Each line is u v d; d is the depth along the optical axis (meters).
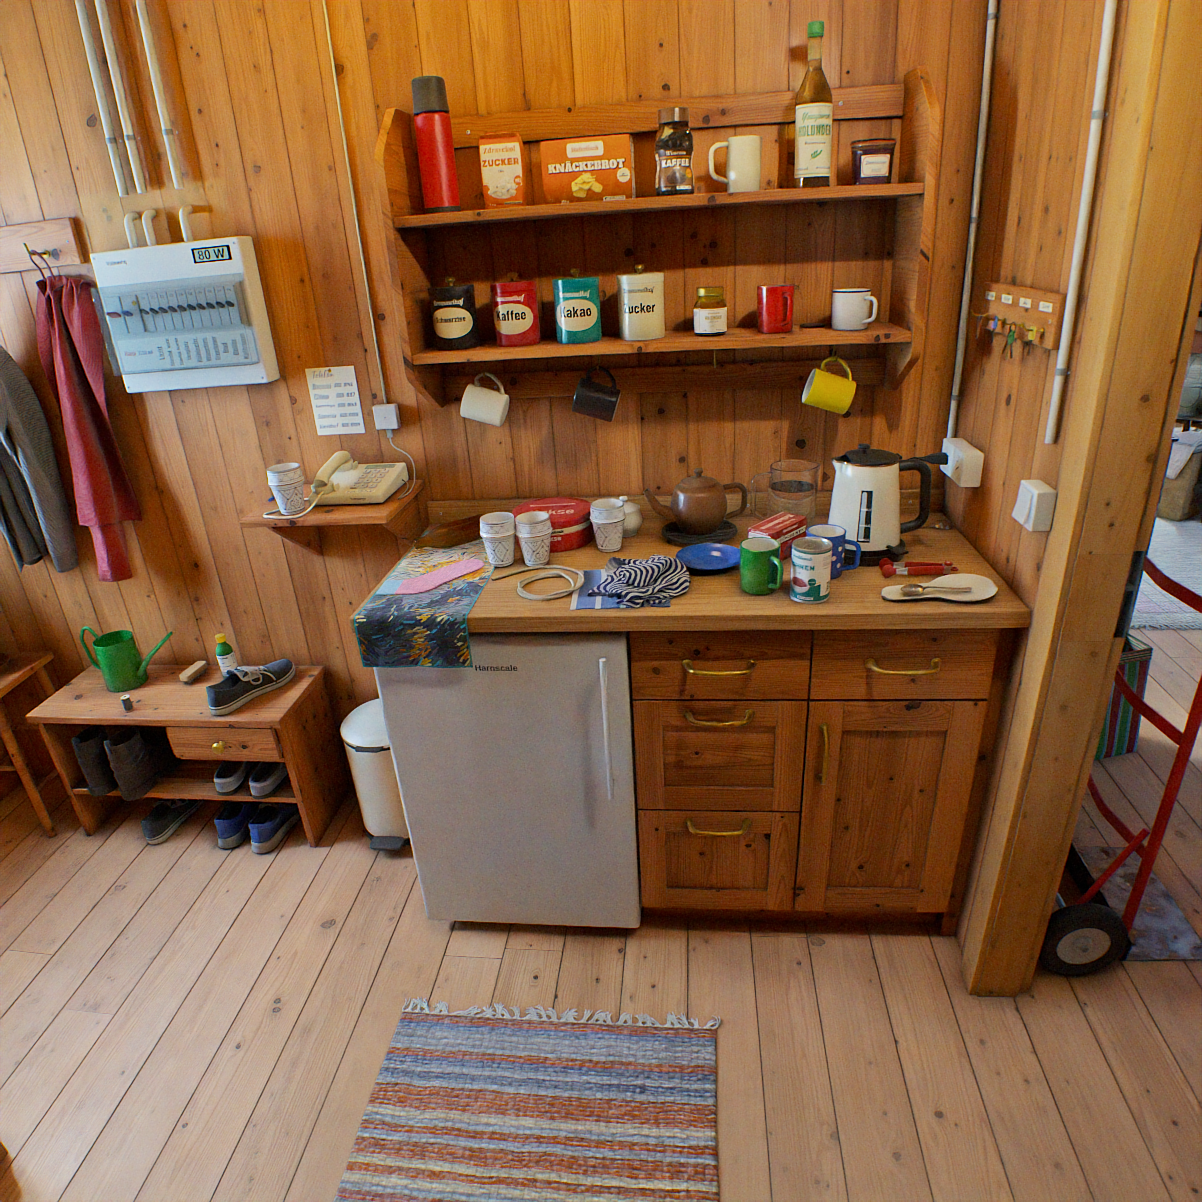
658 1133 1.466
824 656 1.534
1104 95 1.084
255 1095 1.581
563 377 1.885
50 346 1.960
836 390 1.681
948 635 1.488
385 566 2.170
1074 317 1.219
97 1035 1.720
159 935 1.991
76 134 1.764
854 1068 1.563
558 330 1.709
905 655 1.515
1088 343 1.160
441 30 1.609
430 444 2.006
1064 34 1.204
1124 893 1.907
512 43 1.607
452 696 1.648
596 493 2.016
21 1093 1.589
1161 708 2.624
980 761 1.628
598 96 1.635
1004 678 1.540
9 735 2.231
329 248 1.825
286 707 2.122
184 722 2.100
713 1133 1.459
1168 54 0.945
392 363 1.927
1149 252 1.047
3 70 1.715
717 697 1.599
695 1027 1.670
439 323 1.712
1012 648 1.512
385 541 2.137
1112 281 1.083
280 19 1.626
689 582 1.628
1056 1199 1.299
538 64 1.619
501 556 1.756
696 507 1.781
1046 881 1.531
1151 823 2.128
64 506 2.129
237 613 2.288
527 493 2.036
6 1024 1.750
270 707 2.127
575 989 1.786
